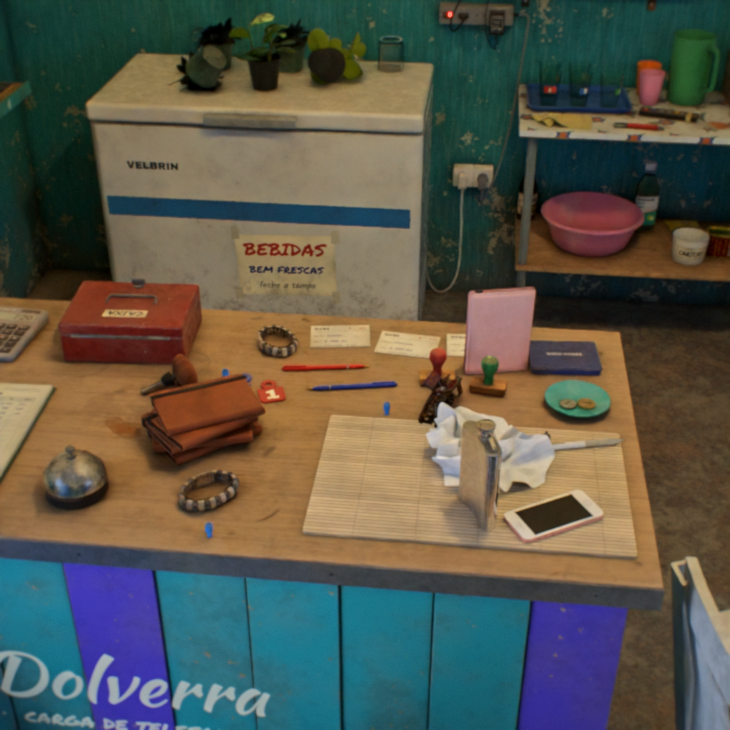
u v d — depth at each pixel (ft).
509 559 4.406
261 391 5.447
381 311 10.749
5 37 11.534
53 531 4.551
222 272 10.716
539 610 4.542
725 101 10.790
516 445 4.942
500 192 11.931
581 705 4.819
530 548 4.443
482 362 5.360
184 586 4.702
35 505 4.696
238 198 10.268
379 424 5.196
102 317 5.646
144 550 4.473
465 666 4.751
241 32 9.911
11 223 11.962
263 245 10.500
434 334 5.953
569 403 5.340
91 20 11.420
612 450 5.019
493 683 4.789
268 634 4.784
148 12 11.306
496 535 4.512
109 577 4.706
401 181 9.990
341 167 9.983
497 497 4.449
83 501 4.660
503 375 5.596
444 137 11.667
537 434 4.945
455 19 10.860
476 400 5.398
